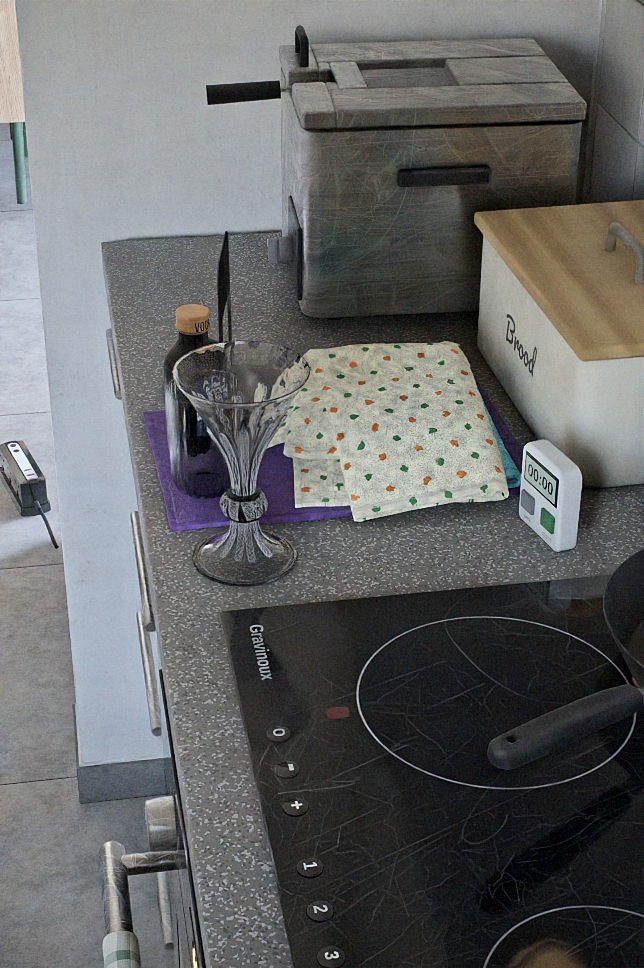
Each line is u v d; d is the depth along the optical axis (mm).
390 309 1826
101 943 2266
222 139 2033
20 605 2960
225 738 1222
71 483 2237
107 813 2491
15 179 4627
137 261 1991
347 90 1765
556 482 1412
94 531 2281
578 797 1159
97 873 2382
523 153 1753
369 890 1080
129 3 1932
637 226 1698
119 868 1367
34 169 2010
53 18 1926
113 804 2508
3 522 3201
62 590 3002
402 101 1733
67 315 2114
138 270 1968
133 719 2454
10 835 2449
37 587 3010
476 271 1815
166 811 1277
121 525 2284
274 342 1801
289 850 1112
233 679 1278
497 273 1682
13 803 2509
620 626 1297
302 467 1541
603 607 1271
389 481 1489
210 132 2026
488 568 1420
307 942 1041
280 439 1568
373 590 1390
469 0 1999
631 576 1330
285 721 1230
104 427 2203
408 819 1139
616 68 1968
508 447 1594
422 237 1787
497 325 1700
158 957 2245
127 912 1327
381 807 1149
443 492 1486
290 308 1877
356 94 1753
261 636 1322
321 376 1584
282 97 1906
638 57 1893
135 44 1957
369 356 1601
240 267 1978
